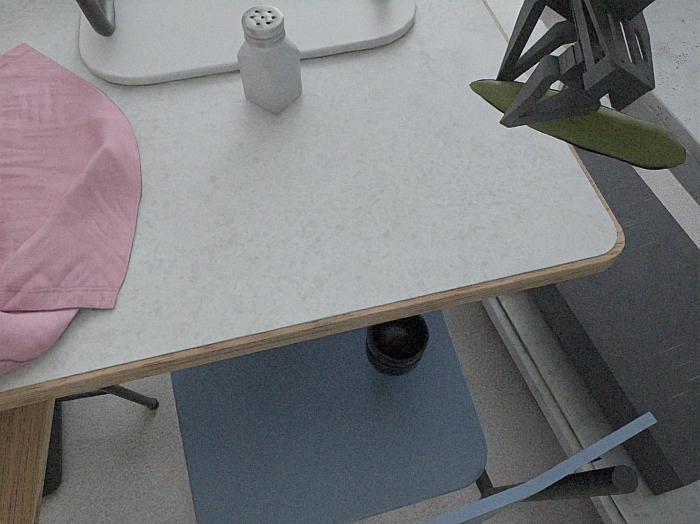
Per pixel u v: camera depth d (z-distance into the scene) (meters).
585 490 0.435
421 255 0.511
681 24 0.648
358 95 0.613
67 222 0.497
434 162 0.566
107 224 0.511
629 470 0.395
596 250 0.516
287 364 0.761
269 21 0.526
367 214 0.533
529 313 1.142
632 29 0.379
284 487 0.682
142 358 0.458
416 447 0.708
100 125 0.563
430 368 0.761
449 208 0.538
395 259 0.508
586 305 1.040
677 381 0.969
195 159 0.564
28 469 0.689
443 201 0.542
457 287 0.495
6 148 0.565
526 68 0.471
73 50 0.643
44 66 0.626
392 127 0.590
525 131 0.589
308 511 0.669
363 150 0.573
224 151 0.570
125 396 1.041
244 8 0.667
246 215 0.531
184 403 0.733
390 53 0.648
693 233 1.427
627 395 0.955
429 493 0.681
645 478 0.977
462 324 1.292
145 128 0.584
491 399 1.204
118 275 0.493
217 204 0.537
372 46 0.647
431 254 0.512
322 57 0.643
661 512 0.957
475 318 1.300
